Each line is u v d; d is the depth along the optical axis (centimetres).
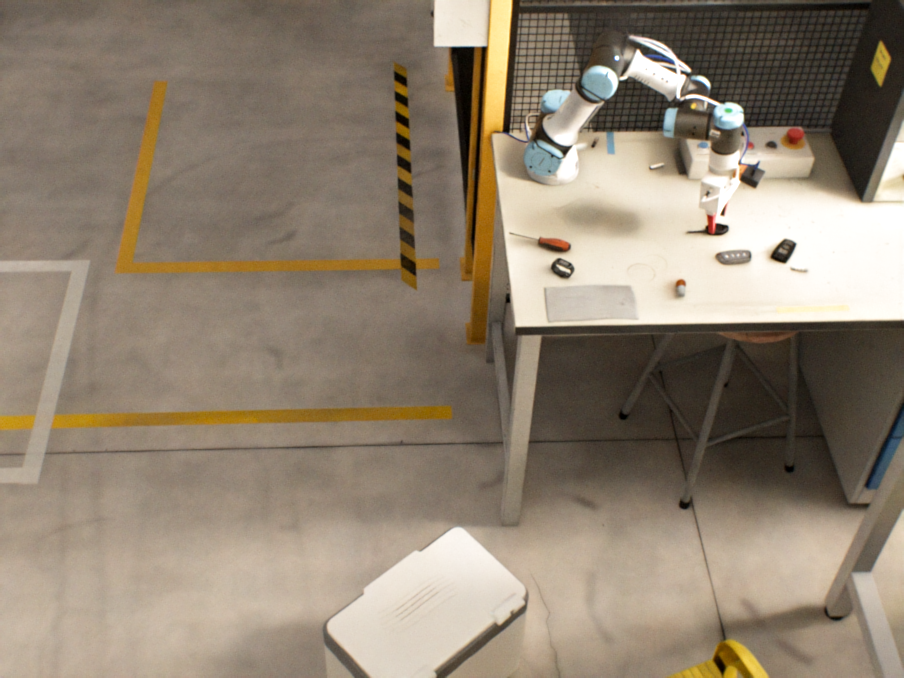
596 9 282.0
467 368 353.6
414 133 433.5
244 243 389.4
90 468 324.2
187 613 294.2
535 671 285.9
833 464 332.4
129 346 356.0
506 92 297.6
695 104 257.4
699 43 479.4
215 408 340.1
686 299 261.8
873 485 310.3
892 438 296.4
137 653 286.4
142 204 401.4
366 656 249.5
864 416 306.3
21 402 339.8
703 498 322.9
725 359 290.8
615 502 321.1
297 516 315.0
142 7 487.0
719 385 295.3
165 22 479.8
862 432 307.8
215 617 293.6
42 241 387.2
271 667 284.7
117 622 292.0
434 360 355.5
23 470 322.9
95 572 301.6
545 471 327.7
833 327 260.0
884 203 286.7
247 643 288.9
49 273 376.9
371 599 258.9
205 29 477.2
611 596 300.9
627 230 277.4
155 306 368.0
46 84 447.7
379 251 388.5
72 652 286.2
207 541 308.9
